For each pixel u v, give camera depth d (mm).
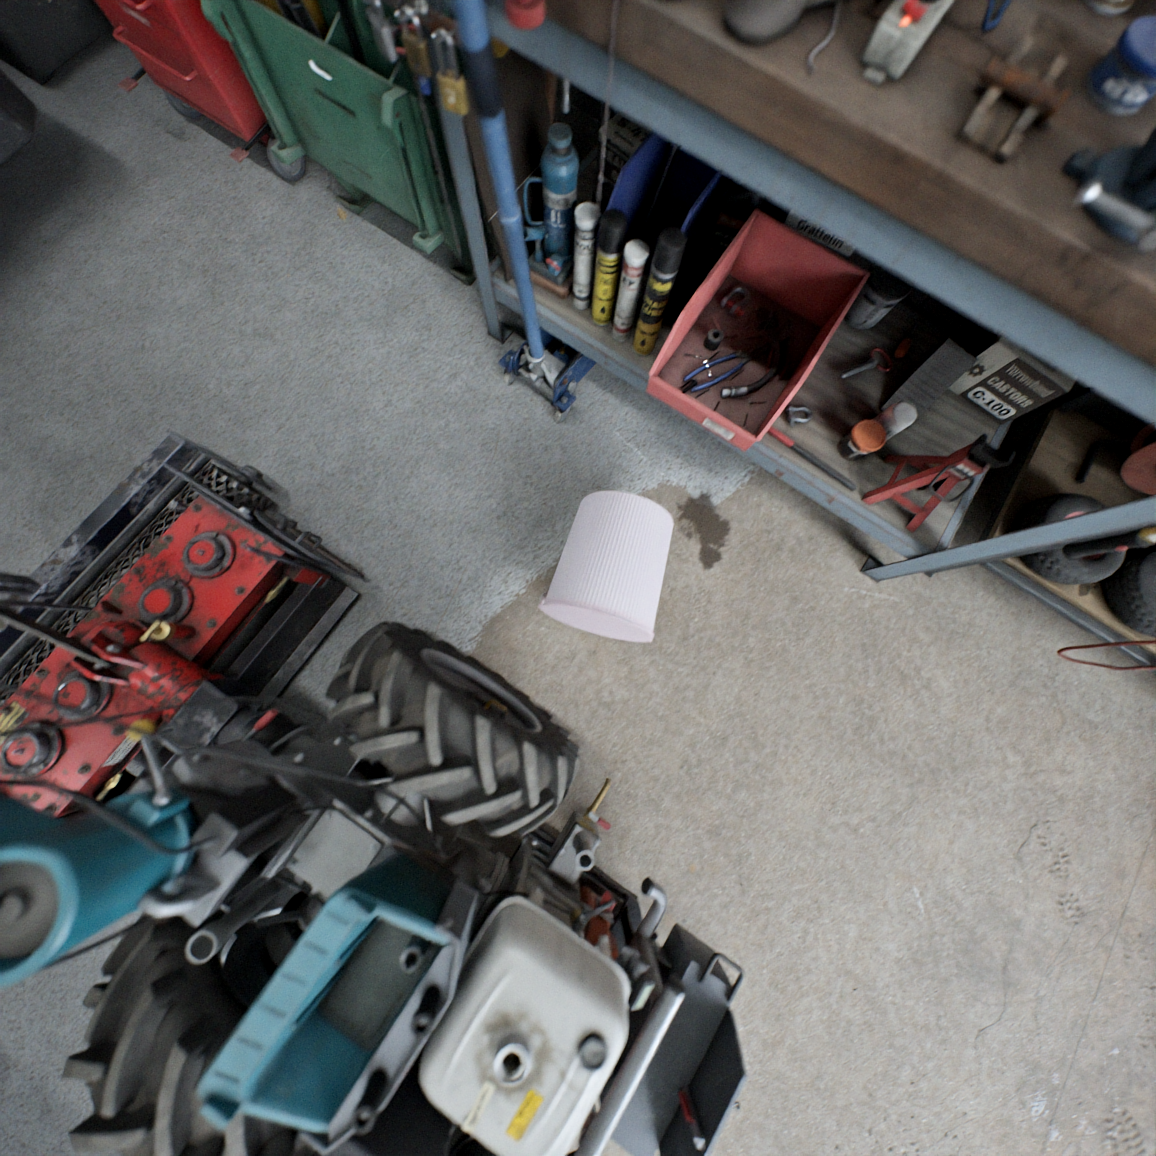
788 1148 1026
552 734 883
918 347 1209
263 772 703
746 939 1105
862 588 1298
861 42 526
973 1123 1056
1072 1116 1070
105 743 859
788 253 998
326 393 1324
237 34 991
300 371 1333
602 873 1022
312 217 1439
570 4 565
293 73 1030
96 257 1369
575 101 1311
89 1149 520
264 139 1347
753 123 560
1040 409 1289
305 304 1377
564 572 1005
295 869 720
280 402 1311
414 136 967
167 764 975
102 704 864
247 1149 551
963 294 593
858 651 1261
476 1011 583
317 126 1126
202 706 828
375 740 627
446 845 833
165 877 514
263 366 1330
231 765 669
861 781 1193
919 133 503
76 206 1400
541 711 1066
